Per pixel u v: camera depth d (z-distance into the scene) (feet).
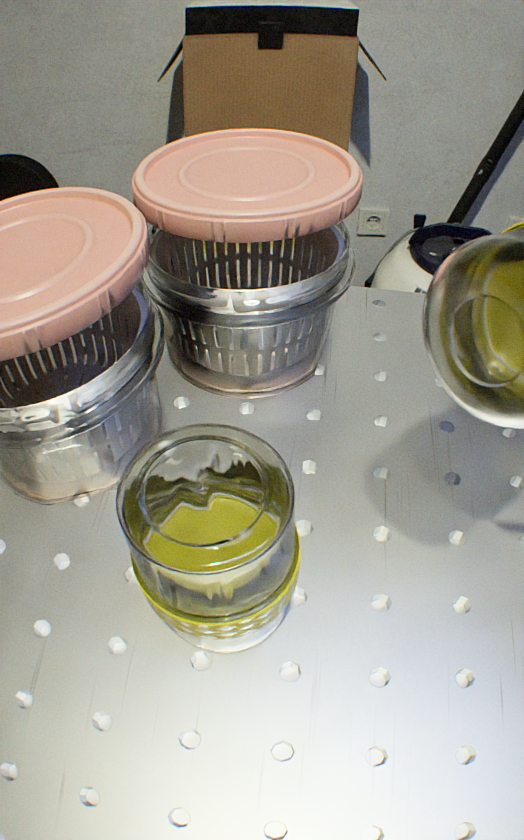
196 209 1.034
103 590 1.048
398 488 1.284
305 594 1.101
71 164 4.092
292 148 1.335
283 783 0.811
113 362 1.414
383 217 4.848
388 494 1.271
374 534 1.233
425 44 3.686
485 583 1.121
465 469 1.333
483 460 1.356
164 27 3.371
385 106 4.085
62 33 3.226
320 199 1.088
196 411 1.405
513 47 3.700
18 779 0.734
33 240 0.989
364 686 0.956
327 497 1.256
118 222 1.034
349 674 0.973
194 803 0.767
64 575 1.059
